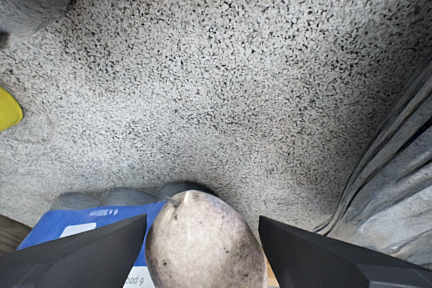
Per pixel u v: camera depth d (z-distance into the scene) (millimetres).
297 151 180
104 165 226
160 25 129
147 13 126
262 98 152
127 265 114
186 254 117
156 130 184
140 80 155
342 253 80
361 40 121
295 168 194
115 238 99
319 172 193
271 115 160
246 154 190
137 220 121
